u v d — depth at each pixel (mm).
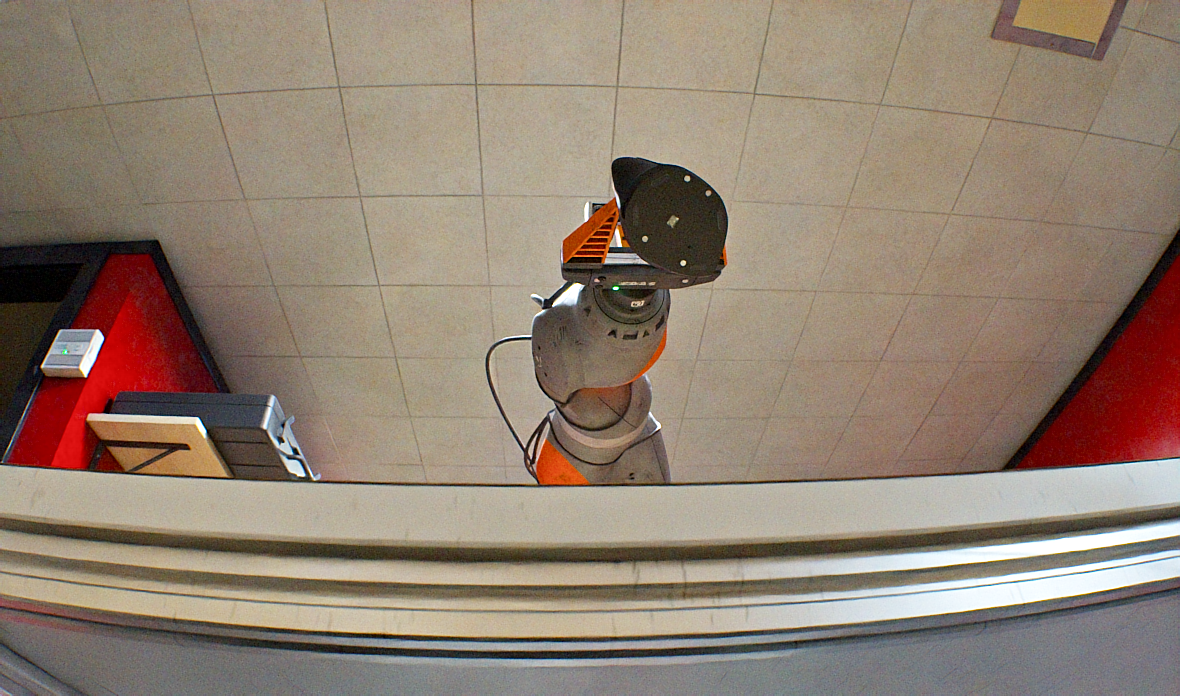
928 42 1460
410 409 2399
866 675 408
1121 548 262
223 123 1548
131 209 1710
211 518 245
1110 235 1891
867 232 1882
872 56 1491
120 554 242
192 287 1935
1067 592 249
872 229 1874
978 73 1513
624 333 779
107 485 249
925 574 258
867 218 1846
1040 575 261
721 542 252
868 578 256
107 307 1635
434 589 247
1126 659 489
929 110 1595
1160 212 1819
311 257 1878
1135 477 273
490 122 1602
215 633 235
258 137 1586
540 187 1746
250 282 1934
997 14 1398
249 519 246
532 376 2289
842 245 1916
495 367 2251
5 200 1637
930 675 427
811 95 1569
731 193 1779
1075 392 2412
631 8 1408
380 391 2322
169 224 1758
